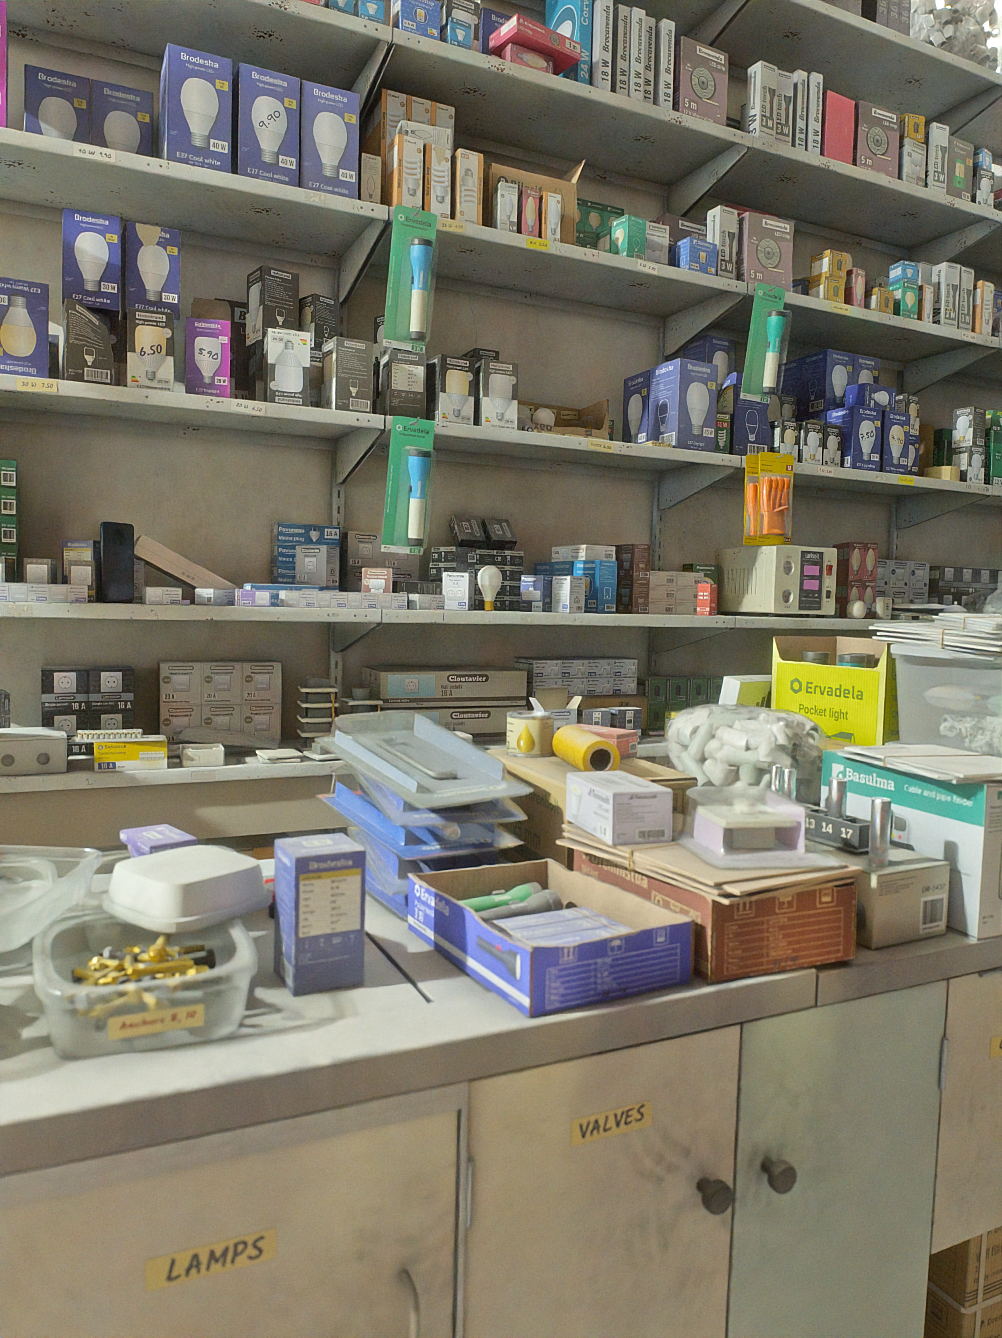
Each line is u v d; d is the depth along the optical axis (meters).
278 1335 0.758
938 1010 1.072
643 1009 0.885
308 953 0.896
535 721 1.401
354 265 2.257
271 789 2.048
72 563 1.927
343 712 2.480
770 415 2.673
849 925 1.000
